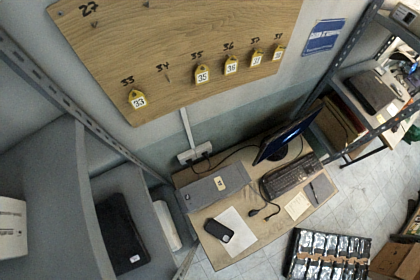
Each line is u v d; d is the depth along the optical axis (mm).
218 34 292
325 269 1070
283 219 783
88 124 302
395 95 597
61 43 177
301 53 479
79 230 175
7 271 134
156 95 366
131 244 412
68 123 256
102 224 436
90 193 223
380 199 1400
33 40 147
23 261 145
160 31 238
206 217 811
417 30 269
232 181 596
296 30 373
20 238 151
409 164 1545
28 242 160
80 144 250
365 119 575
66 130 249
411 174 1477
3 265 137
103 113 344
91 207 209
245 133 917
